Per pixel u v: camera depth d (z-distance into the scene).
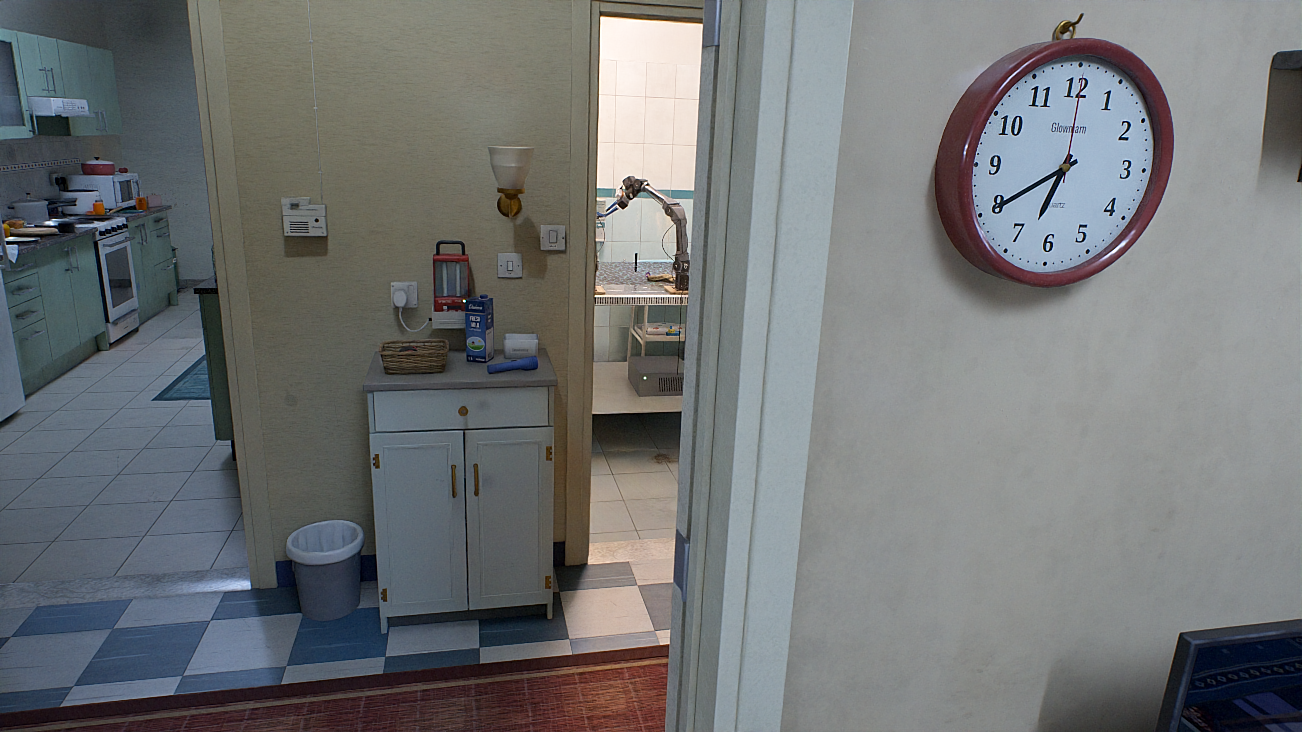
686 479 1.196
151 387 5.138
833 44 0.847
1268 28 0.965
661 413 5.037
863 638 1.092
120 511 3.549
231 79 2.543
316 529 2.941
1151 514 1.139
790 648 1.070
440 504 2.675
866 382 0.983
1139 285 1.028
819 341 0.941
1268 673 0.977
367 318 2.835
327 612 2.830
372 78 2.627
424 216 2.780
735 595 1.024
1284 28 0.969
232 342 2.758
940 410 1.016
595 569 3.241
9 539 3.285
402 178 2.731
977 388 1.019
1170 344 1.064
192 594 2.963
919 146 0.913
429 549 2.711
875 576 1.067
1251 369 1.105
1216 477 1.146
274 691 2.477
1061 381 1.043
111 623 2.778
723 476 1.008
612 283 4.433
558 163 2.826
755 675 1.054
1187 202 1.008
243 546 3.305
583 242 2.909
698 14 2.783
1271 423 1.140
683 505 1.213
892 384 0.991
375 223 2.753
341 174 2.687
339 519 3.016
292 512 2.971
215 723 2.340
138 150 7.659
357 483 2.992
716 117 1.002
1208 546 1.180
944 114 0.908
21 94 5.282
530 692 2.521
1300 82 0.995
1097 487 1.105
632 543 3.448
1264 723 1.001
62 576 3.043
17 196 5.813
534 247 2.889
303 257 2.734
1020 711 1.192
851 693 1.114
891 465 1.024
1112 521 1.128
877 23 0.864
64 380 5.201
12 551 3.198
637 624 2.894
